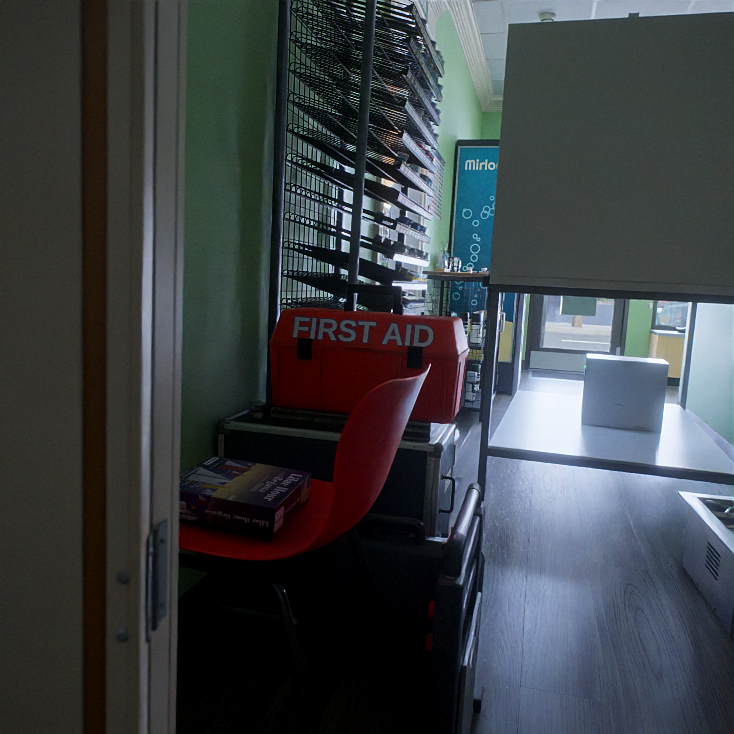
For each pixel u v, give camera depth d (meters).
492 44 5.435
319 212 2.291
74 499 0.430
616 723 1.348
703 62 2.299
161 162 0.458
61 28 0.393
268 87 1.806
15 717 0.443
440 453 1.515
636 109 2.373
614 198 2.425
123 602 0.445
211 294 1.591
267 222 1.874
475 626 1.203
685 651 1.635
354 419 0.914
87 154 0.407
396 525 1.459
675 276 2.396
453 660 1.000
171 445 0.501
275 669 1.472
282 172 1.851
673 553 2.255
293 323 1.612
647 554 2.235
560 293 2.528
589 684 1.477
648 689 1.469
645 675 1.523
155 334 0.468
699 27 2.291
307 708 0.980
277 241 1.868
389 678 1.461
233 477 1.185
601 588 1.960
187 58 1.404
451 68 4.788
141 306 0.421
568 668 1.535
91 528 0.438
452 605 0.994
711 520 1.897
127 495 0.436
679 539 2.389
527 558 2.150
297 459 1.604
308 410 1.629
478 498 1.285
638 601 1.889
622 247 2.435
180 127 0.477
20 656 0.439
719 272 2.355
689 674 1.536
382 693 1.406
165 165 0.463
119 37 0.398
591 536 2.373
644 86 2.358
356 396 1.587
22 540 0.429
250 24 1.672
